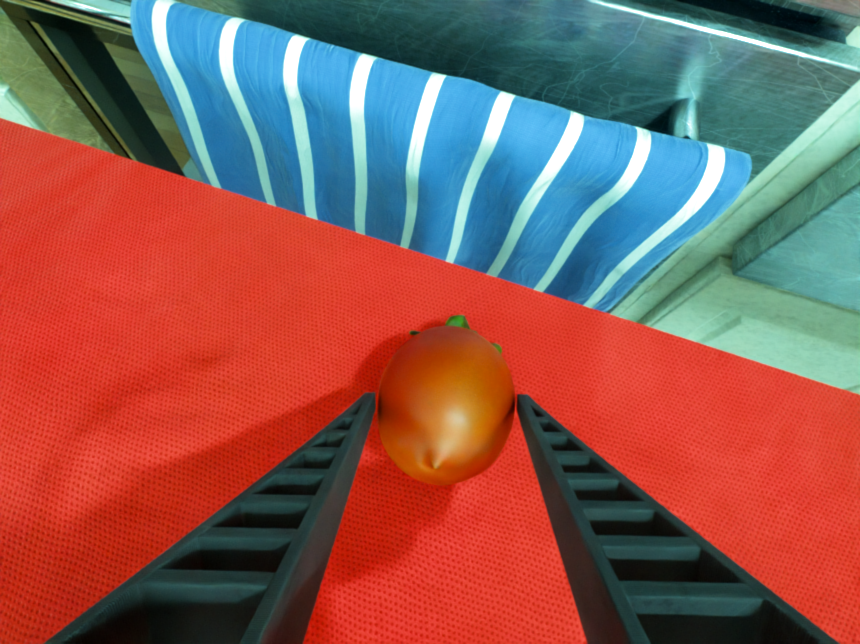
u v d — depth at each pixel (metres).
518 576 0.190
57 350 0.215
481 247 0.406
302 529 0.091
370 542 0.191
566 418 0.220
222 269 0.240
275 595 0.074
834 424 0.229
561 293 0.422
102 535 0.185
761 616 0.074
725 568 0.081
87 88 0.494
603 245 0.342
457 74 0.335
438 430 0.149
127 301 0.228
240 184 0.421
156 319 0.225
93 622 0.070
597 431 0.218
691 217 0.295
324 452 0.124
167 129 0.671
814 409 0.231
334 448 0.126
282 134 0.333
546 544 0.196
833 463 0.220
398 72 0.279
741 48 0.266
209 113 0.346
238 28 0.285
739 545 0.202
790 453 0.221
